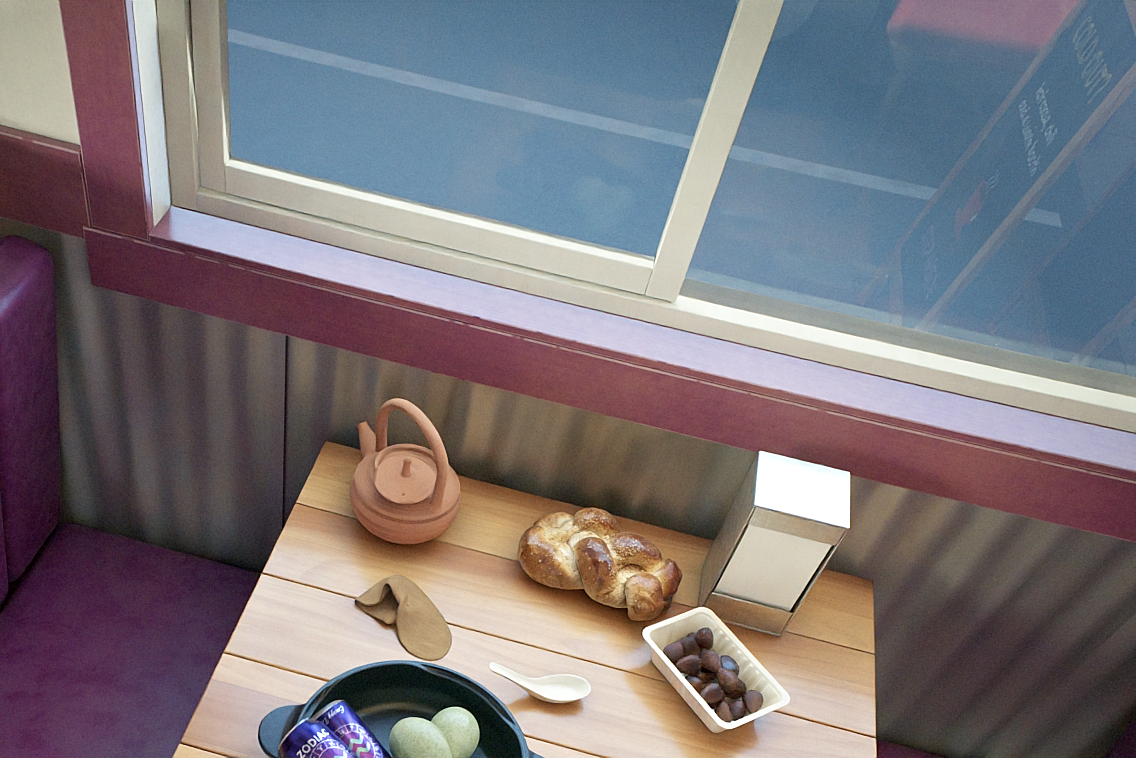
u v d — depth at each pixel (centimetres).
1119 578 133.7
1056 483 124.2
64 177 127.6
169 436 156.5
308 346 138.4
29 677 154.2
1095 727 153.3
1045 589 137.8
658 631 126.7
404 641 126.4
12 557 159.0
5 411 136.4
